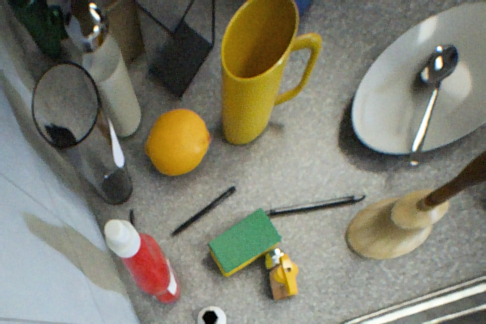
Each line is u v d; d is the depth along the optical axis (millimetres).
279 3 328
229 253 378
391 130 372
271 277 378
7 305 168
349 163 385
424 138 348
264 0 330
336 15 401
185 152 380
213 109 432
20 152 298
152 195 449
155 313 437
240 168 417
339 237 381
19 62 463
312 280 385
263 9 337
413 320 356
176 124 369
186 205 434
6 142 279
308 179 394
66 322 221
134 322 411
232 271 388
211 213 423
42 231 257
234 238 377
